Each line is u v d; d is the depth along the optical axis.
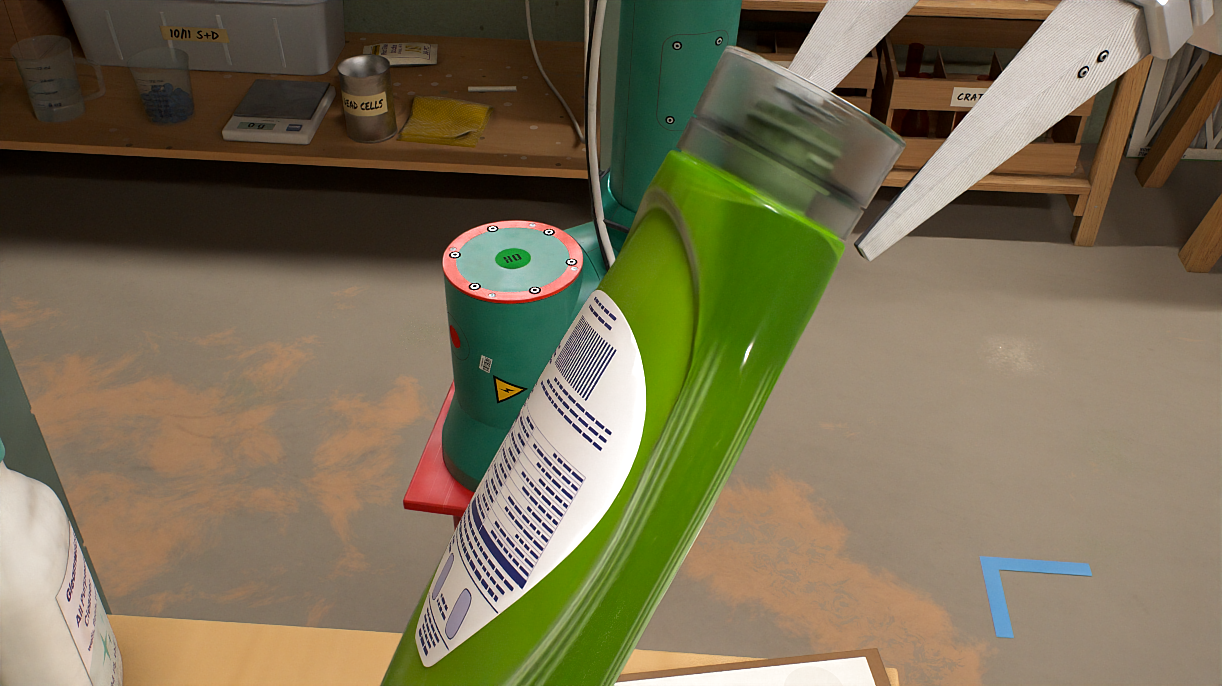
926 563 1.838
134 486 1.952
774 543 1.866
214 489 1.948
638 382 0.324
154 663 0.800
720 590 1.794
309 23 2.505
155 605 1.767
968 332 2.277
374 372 2.175
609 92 2.190
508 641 0.334
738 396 0.320
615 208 1.017
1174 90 2.698
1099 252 2.485
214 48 2.562
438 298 2.349
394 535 1.873
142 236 2.506
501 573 0.340
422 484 1.100
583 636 0.326
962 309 2.333
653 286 0.330
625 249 0.352
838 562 1.838
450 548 0.373
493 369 1.011
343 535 1.873
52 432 2.049
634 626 0.331
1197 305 2.347
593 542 0.324
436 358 2.207
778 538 1.874
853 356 2.220
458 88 2.556
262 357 2.206
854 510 1.921
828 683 0.786
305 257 2.453
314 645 0.812
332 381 2.155
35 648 0.675
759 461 2.005
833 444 2.038
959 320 2.306
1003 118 0.334
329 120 2.443
